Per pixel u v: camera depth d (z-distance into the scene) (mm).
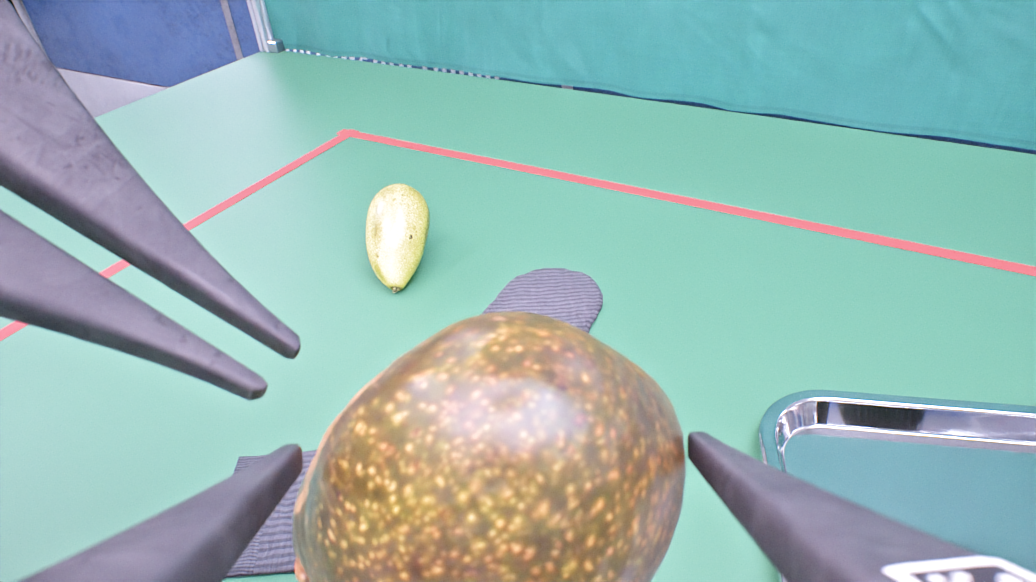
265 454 419
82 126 153
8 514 391
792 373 455
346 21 1038
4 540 377
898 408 405
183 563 84
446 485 110
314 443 425
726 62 799
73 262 136
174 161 781
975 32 672
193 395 465
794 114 799
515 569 109
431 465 112
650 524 119
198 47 1576
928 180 661
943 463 389
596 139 774
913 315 497
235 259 603
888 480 381
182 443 430
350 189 703
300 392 462
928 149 715
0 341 524
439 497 110
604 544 112
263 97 940
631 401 121
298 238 628
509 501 108
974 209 613
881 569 75
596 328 503
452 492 110
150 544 86
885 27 701
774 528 95
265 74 1022
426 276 568
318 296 552
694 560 348
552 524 108
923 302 509
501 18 909
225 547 96
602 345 130
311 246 615
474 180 706
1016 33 657
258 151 792
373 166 744
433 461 112
